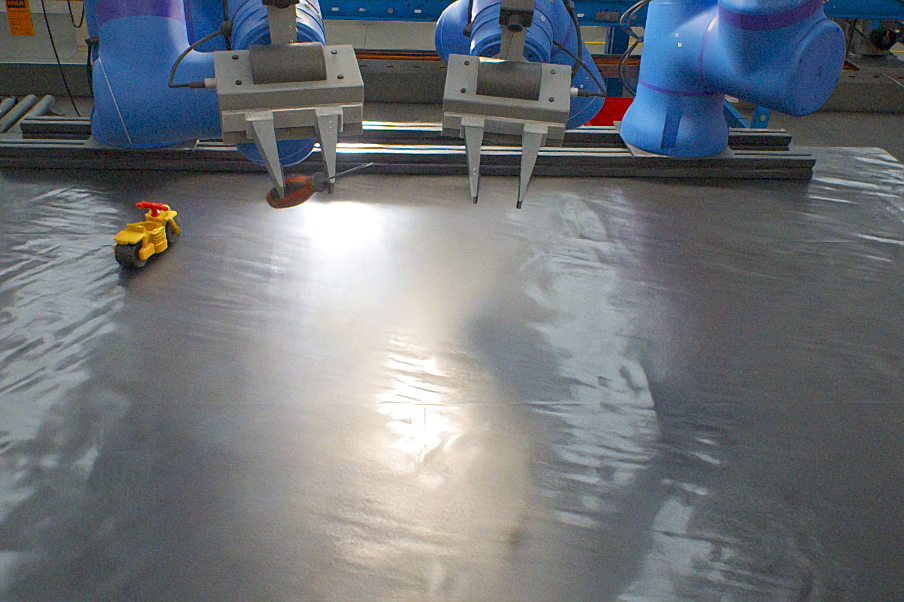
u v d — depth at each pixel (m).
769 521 0.925
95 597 0.811
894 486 0.978
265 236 1.433
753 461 1.005
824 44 1.453
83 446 0.986
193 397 1.068
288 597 0.819
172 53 1.049
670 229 1.508
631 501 0.943
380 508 0.921
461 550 0.876
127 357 1.134
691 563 0.872
